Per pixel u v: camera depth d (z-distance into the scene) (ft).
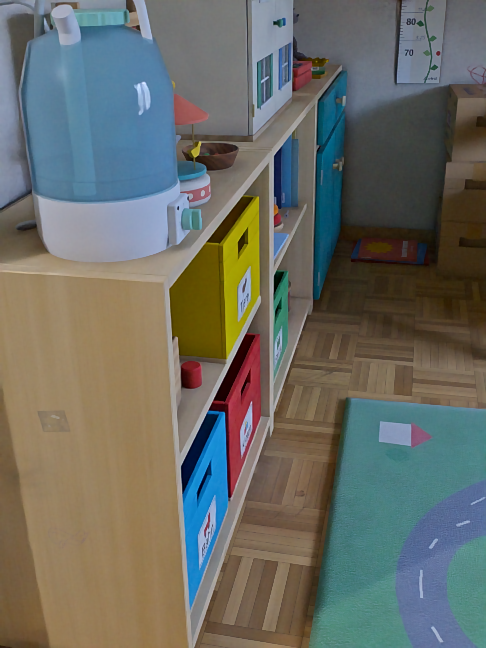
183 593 3.531
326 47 8.781
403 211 9.418
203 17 4.756
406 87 8.782
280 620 4.117
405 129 8.987
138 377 3.055
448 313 7.658
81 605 3.719
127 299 2.908
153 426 3.146
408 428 5.731
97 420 3.196
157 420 3.128
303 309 7.346
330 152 7.672
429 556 4.510
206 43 4.821
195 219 3.155
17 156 3.917
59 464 3.350
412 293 8.134
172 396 3.074
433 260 9.018
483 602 4.181
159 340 2.957
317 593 4.241
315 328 7.394
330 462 5.410
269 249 5.043
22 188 3.994
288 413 6.007
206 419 4.360
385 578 4.343
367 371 6.602
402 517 4.824
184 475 4.575
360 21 8.583
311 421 5.897
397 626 4.033
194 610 3.945
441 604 4.173
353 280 8.492
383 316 7.619
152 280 2.854
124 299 2.911
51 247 3.086
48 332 3.055
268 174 4.822
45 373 3.148
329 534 4.676
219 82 4.909
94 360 3.066
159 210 3.042
